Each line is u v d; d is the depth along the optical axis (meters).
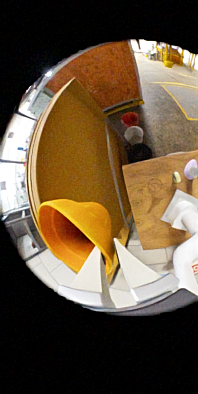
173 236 0.391
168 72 0.969
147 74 1.155
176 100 1.124
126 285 0.144
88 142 0.504
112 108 1.120
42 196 0.148
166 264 0.259
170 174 0.392
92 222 0.073
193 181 0.368
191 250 0.122
